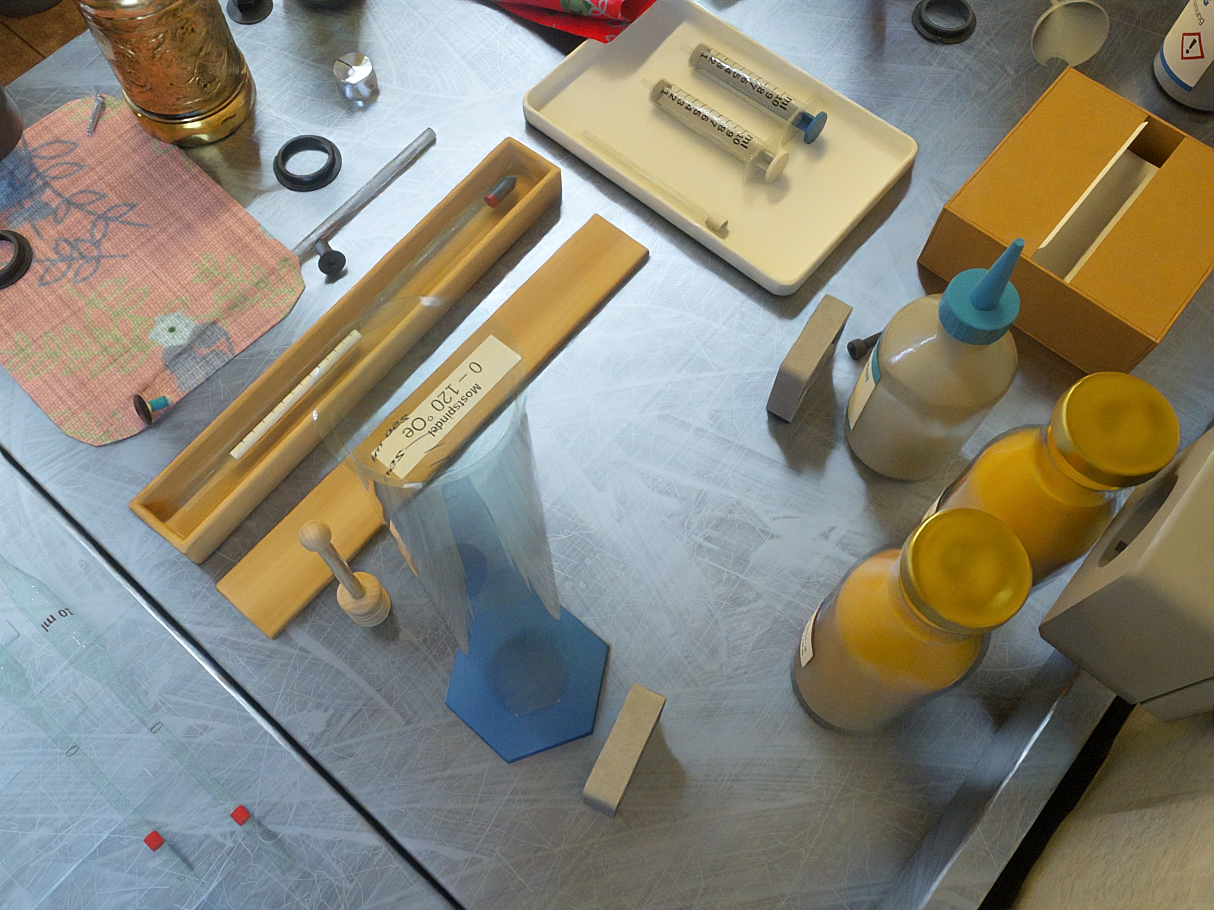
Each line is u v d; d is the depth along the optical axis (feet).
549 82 1.992
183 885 1.437
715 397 1.755
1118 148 1.770
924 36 2.090
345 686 1.554
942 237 1.775
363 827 1.472
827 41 2.086
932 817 1.480
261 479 1.628
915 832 1.472
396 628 1.590
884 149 1.957
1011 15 2.116
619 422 1.735
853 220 1.843
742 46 2.043
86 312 1.815
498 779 1.500
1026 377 1.772
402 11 2.116
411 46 2.077
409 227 1.896
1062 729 1.340
